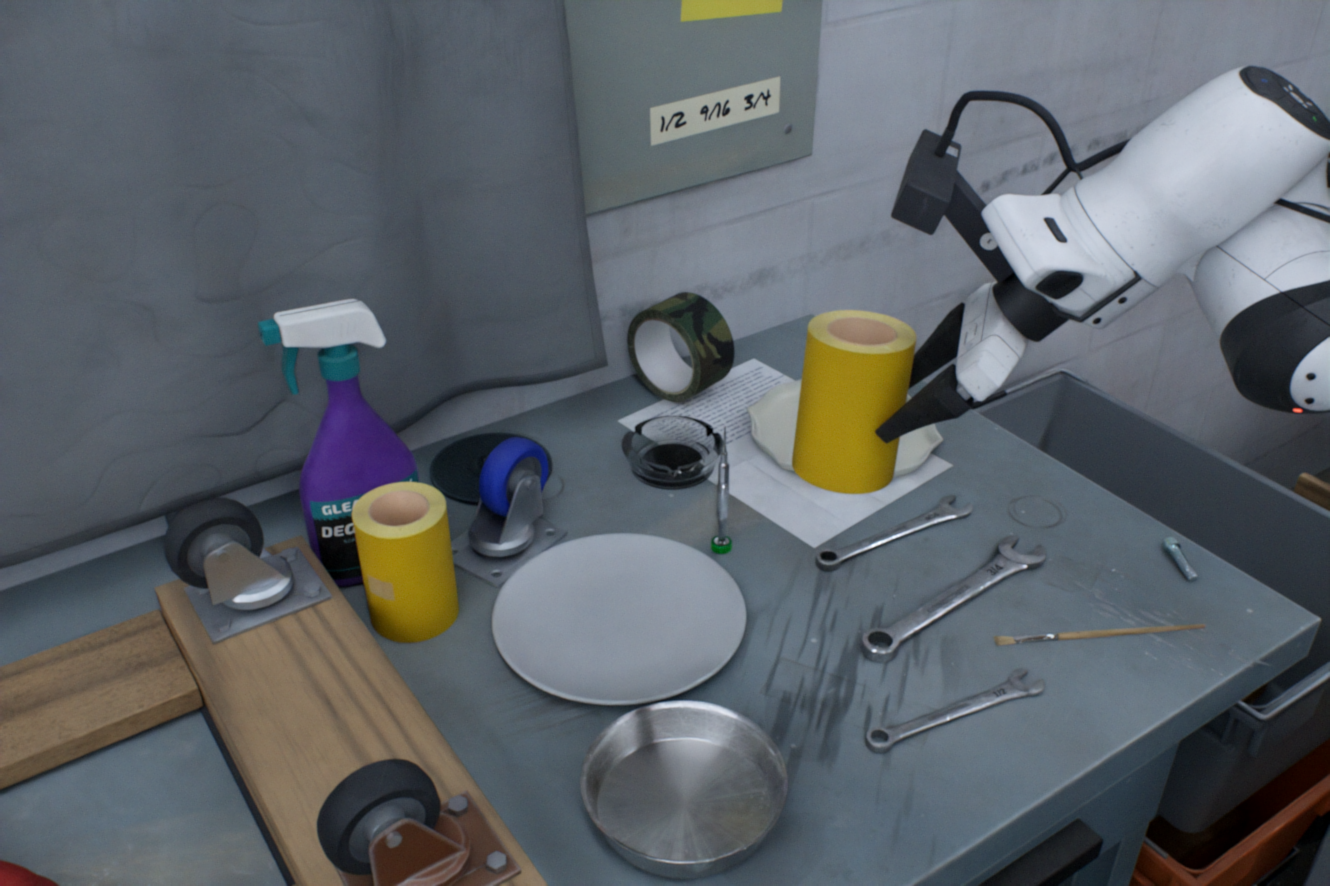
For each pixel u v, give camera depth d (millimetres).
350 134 1014
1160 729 993
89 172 931
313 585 1036
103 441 1033
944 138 827
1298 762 1694
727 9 1264
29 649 1062
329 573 1115
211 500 980
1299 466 2690
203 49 930
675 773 931
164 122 931
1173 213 758
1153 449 1742
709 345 1340
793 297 1541
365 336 1026
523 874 809
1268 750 1411
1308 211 759
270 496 1245
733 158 1361
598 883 864
